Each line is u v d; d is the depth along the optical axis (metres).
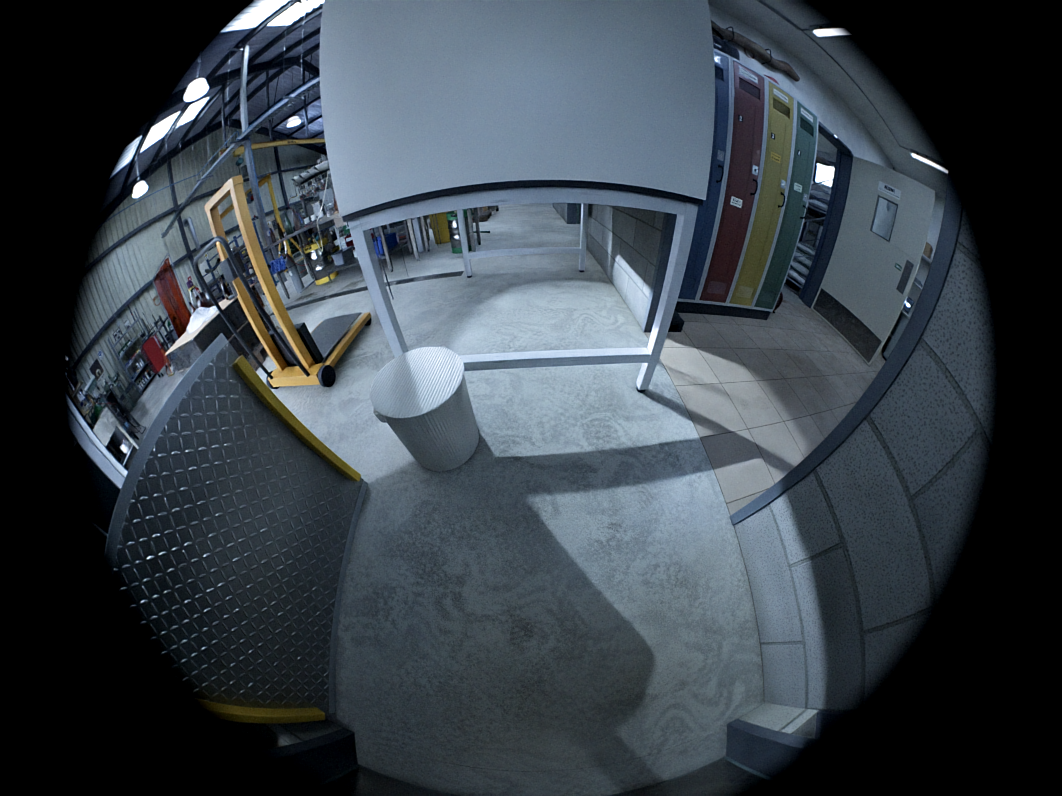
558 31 0.233
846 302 1.400
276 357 1.090
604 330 1.480
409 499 0.784
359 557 0.610
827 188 1.710
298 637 0.268
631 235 1.465
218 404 0.306
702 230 1.212
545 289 1.904
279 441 0.482
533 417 1.041
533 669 0.405
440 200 0.563
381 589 0.546
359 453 0.909
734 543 0.594
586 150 0.476
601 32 0.225
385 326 0.821
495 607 0.544
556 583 0.595
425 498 0.790
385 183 0.492
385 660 0.375
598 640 0.459
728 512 0.679
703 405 1.041
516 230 3.571
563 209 4.154
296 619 0.301
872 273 0.938
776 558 0.408
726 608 0.444
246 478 0.348
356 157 0.421
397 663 0.376
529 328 1.511
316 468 0.595
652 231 1.177
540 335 1.455
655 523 0.700
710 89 0.291
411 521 0.726
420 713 0.261
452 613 0.522
